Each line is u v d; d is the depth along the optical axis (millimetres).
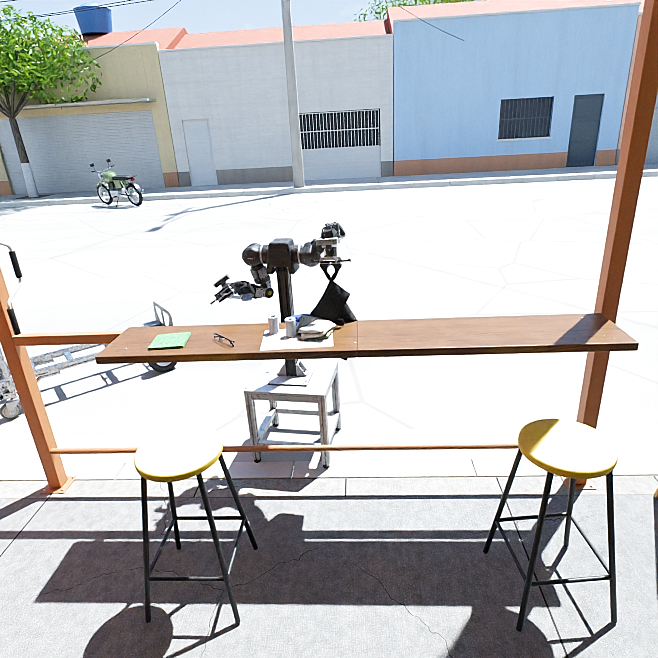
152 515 2475
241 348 2000
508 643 1779
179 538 2221
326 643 1815
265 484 2646
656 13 1727
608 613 1865
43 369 3490
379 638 1822
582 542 2179
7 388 3370
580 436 1747
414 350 1916
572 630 1811
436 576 2056
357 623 1881
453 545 2201
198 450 1790
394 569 2100
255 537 2306
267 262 2483
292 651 1794
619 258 2062
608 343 1865
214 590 2050
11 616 1988
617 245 2041
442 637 1813
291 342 2028
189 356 1976
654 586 1960
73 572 2174
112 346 2090
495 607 1913
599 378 2278
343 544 2239
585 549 2143
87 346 3905
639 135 1878
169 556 2228
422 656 1752
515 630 1823
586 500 2413
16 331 2140
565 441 1725
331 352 1937
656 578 1993
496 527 2059
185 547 2272
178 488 2654
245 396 2650
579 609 1886
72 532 2396
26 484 2752
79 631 1911
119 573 2156
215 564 2174
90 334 2328
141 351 2025
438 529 2292
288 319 2079
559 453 1666
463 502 2445
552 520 2306
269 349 1975
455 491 2520
